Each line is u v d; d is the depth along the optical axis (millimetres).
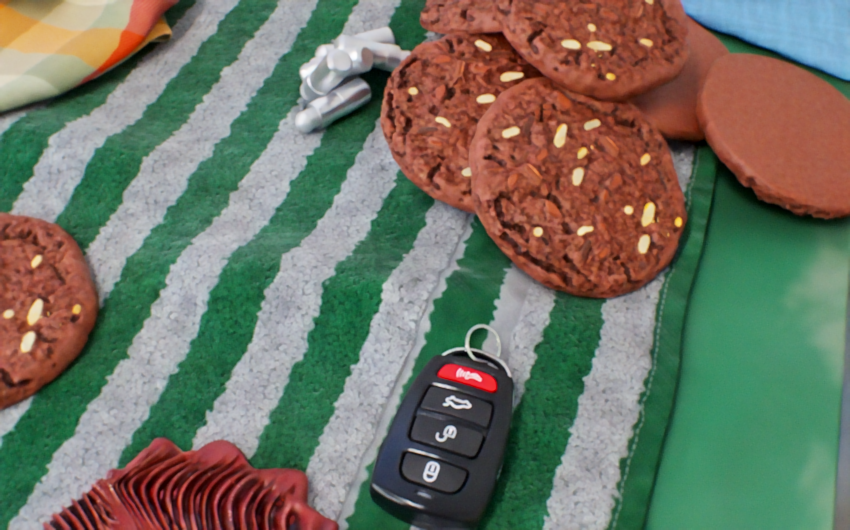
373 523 303
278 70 449
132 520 292
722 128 399
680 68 401
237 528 295
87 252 370
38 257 352
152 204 387
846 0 515
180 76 442
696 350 360
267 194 395
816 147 413
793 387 351
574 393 339
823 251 396
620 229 367
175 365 338
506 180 361
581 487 315
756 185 391
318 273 353
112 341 344
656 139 389
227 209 389
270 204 392
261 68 449
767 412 343
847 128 429
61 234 363
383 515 305
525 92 381
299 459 316
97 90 433
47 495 304
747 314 372
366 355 342
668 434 335
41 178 390
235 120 424
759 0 505
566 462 321
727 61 430
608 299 367
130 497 300
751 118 410
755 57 439
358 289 349
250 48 459
